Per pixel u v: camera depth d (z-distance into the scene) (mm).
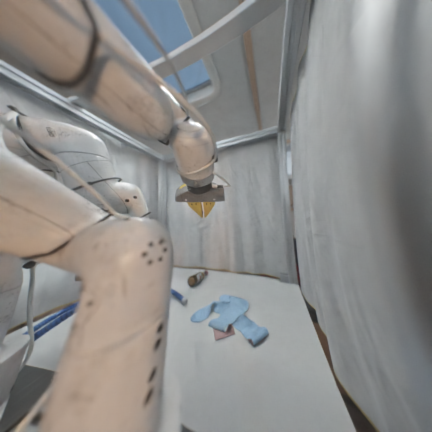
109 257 133
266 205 817
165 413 172
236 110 1072
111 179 337
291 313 488
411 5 54
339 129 220
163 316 161
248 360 343
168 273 167
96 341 127
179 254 1009
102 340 128
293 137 616
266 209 815
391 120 51
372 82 58
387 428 210
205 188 314
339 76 227
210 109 1057
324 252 311
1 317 283
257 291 622
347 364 293
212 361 343
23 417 276
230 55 759
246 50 739
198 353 362
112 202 324
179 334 418
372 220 57
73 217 199
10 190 173
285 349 368
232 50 742
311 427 262
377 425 268
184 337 407
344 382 305
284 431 256
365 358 217
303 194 460
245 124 1219
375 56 58
